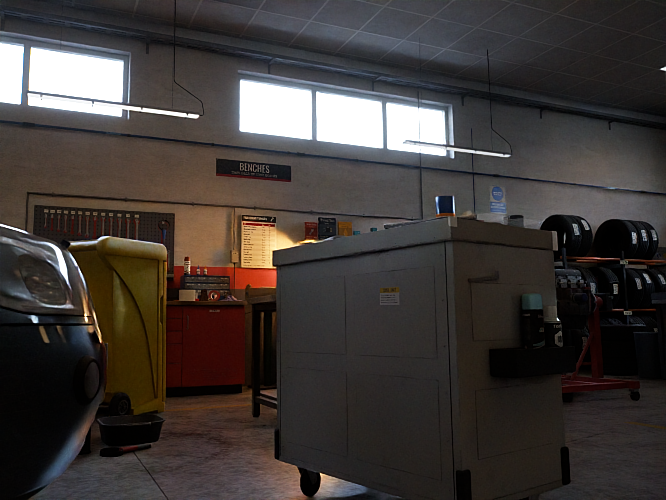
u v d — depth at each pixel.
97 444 3.513
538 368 1.810
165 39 6.693
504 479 1.803
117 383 4.366
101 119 6.460
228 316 6.080
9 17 6.174
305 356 2.311
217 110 7.003
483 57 7.838
